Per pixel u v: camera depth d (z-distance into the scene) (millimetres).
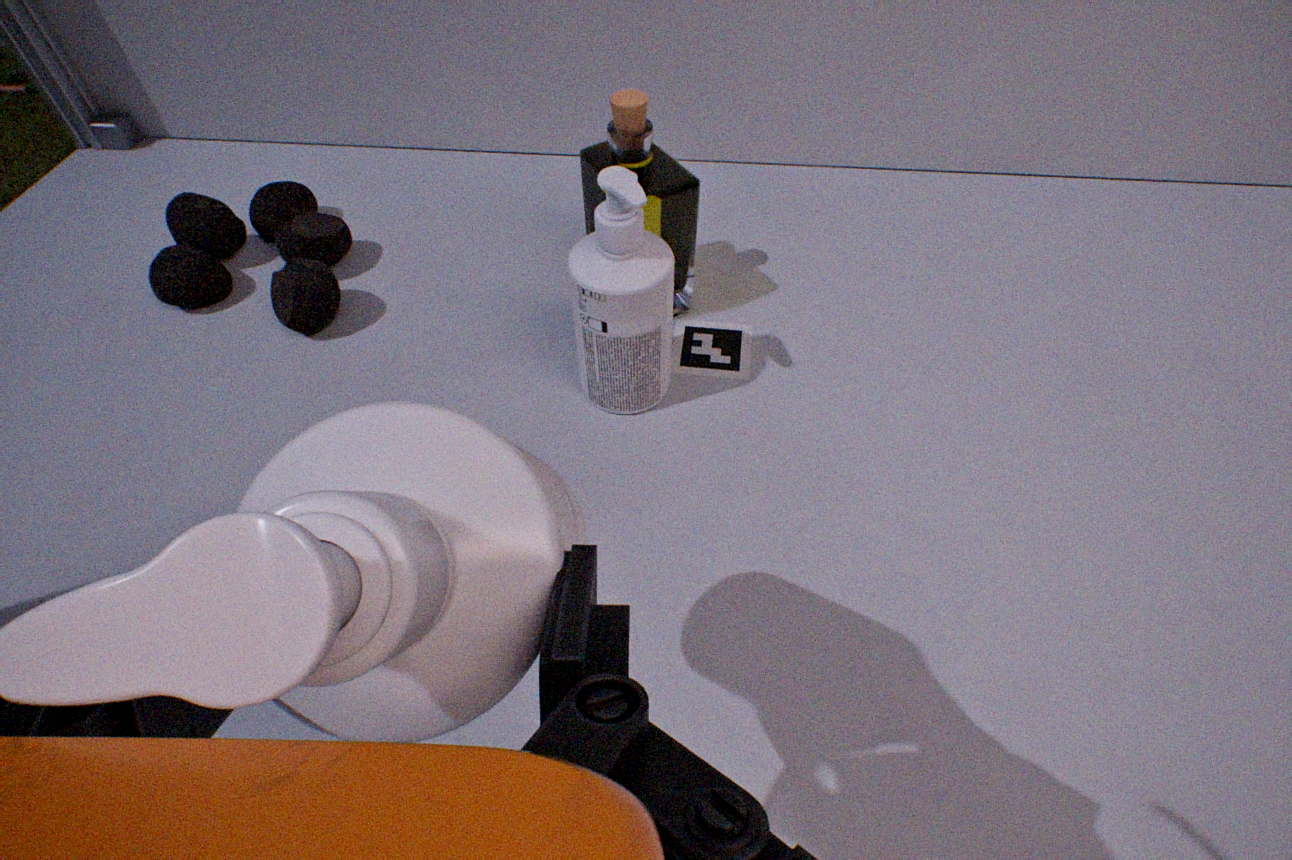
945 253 586
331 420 132
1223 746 334
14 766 66
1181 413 469
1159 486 431
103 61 673
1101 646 367
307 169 687
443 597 114
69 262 594
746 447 455
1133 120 614
